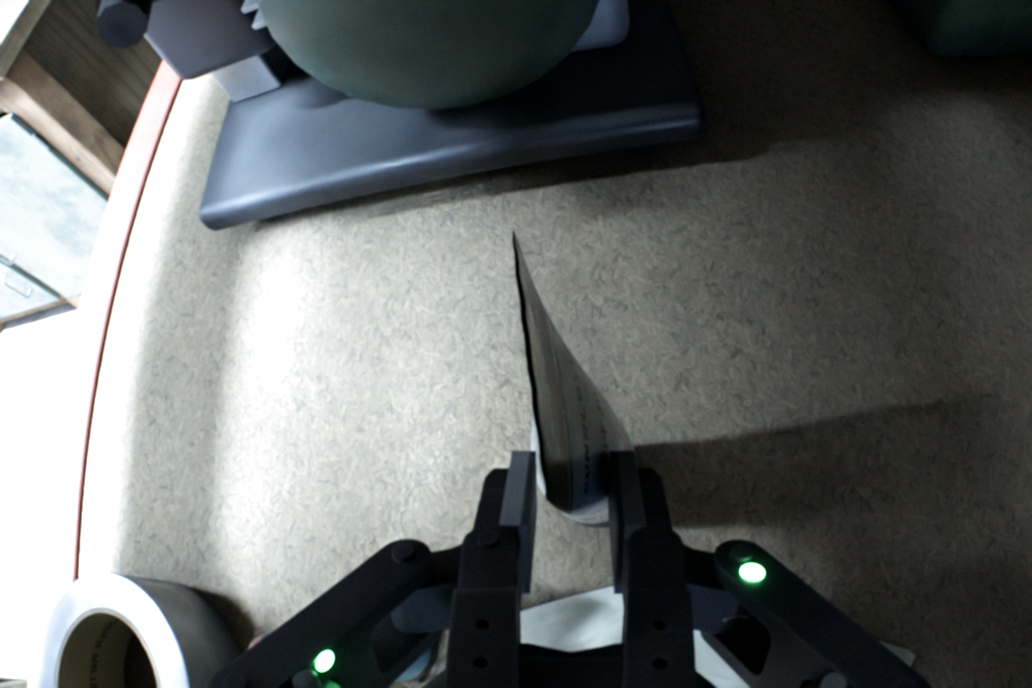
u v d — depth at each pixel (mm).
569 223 325
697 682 94
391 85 271
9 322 1823
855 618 224
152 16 255
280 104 355
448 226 339
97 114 1143
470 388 300
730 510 254
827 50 341
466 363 305
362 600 115
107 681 259
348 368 318
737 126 329
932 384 254
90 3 1088
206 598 283
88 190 1169
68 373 362
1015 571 211
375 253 343
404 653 124
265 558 286
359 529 283
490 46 254
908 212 289
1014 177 282
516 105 312
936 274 273
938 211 285
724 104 337
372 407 306
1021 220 272
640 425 277
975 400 245
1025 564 211
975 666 201
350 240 350
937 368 256
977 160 291
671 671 90
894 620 219
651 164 330
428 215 345
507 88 291
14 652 1304
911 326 266
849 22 348
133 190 418
